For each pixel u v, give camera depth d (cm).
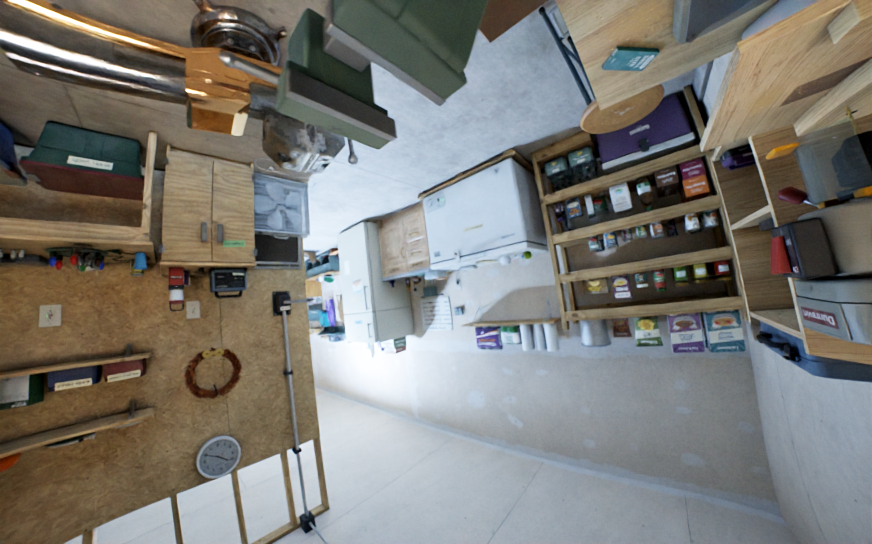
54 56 64.1
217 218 174.7
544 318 256.9
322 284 631.8
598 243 206.6
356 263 382.2
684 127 162.6
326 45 22.8
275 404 217.7
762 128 42.8
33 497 117.8
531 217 241.2
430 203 294.2
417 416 407.2
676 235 185.1
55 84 104.5
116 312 155.1
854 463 85.6
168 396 167.2
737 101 34.6
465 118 182.6
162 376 167.1
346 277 401.5
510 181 230.6
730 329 149.8
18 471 116.3
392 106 162.7
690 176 162.5
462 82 21.0
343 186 265.1
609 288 213.9
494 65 138.4
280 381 224.4
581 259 251.3
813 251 30.9
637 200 218.2
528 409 285.5
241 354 206.6
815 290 32.2
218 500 246.4
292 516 207.7
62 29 64.5
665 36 51.1
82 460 130.7
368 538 194.4
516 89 158.3
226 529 206.8
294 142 108.2
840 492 96.0
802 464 115.5
